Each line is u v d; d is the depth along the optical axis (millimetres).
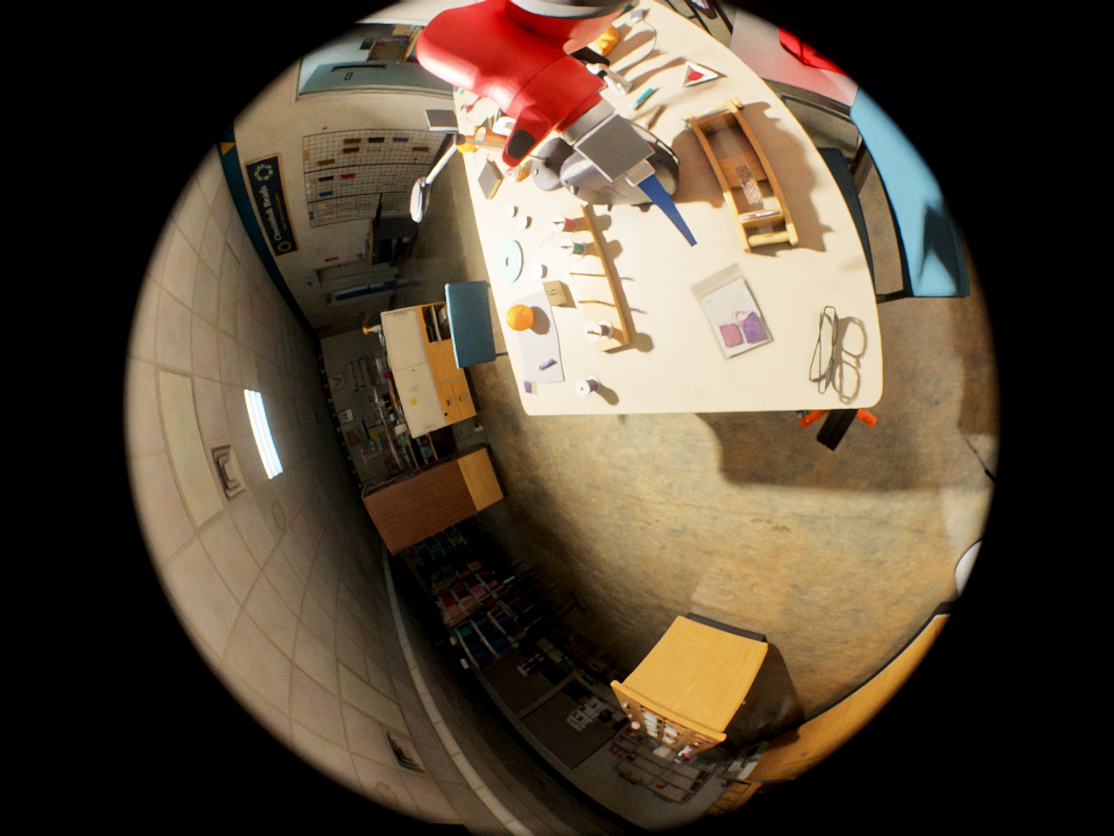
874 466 546
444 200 2462
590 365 658
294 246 2224
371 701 999
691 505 1376
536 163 506
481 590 3842
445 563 4869
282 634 681
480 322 1141
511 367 2367
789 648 870
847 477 660
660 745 1179
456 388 2991
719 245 337
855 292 193
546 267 654
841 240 178
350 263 4248
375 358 7582
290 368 3530
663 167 255
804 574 844
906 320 328
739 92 140
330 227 2439
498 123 402
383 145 1554
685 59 141
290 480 2365
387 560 5737
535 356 812
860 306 194
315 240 2474
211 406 866
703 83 167
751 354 366
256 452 1613
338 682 845
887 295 237
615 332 545
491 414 3032
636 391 579
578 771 1796
